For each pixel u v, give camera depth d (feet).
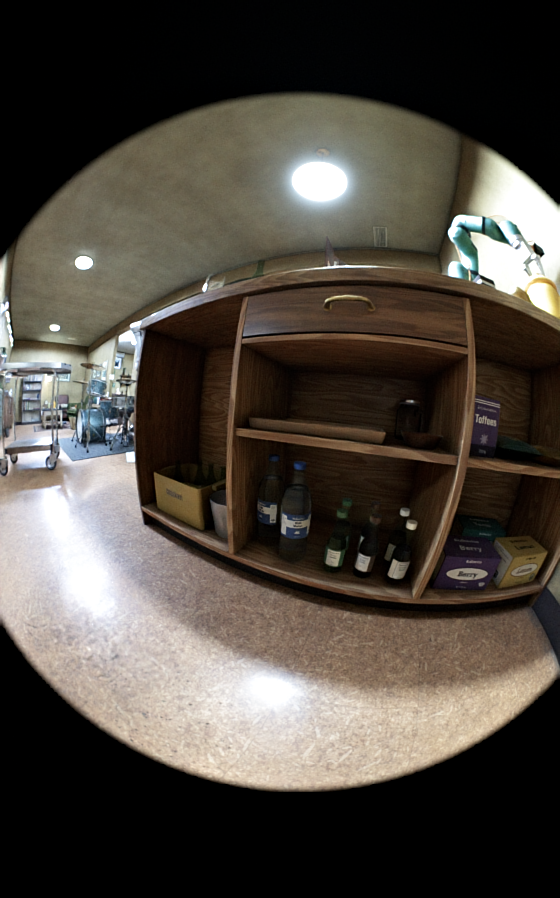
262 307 1.558
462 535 1.858
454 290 1.010
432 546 1.374
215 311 1.898
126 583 1.373
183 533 2.175
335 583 1.654
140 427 2.401
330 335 1.418
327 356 1.893
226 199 3.272
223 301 1.686
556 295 0.542
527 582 1.023
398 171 1.712
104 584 1.205
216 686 0.689
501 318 1.042
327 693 0.733
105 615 0.874
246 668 0.914
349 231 4.822
